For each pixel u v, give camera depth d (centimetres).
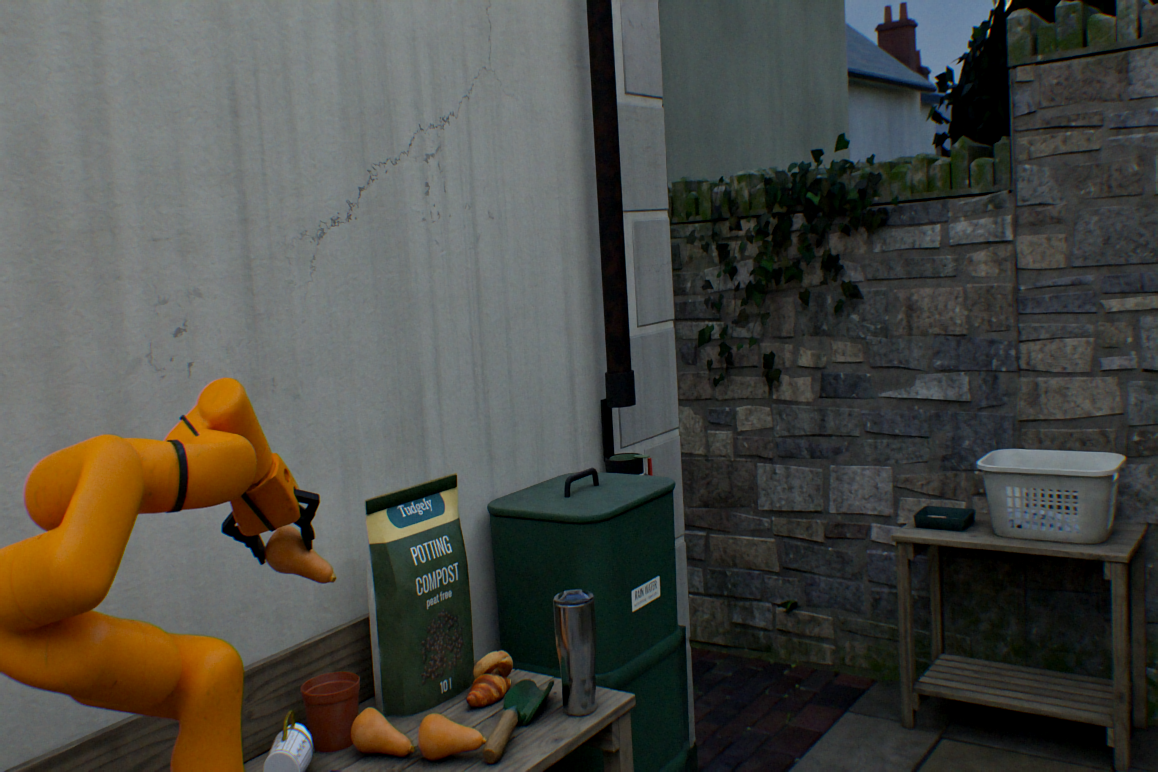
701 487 510.4
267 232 207.5
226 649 147.8
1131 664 406.7
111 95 181.8
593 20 282.4
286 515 175.2
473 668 228.7
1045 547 379.9
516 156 267.8
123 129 183.6
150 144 187.6
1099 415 404.3
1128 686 370.5
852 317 457.3
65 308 175.5
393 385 234.3
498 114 262.3
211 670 145.0
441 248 246.3
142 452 143.1
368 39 228.3
